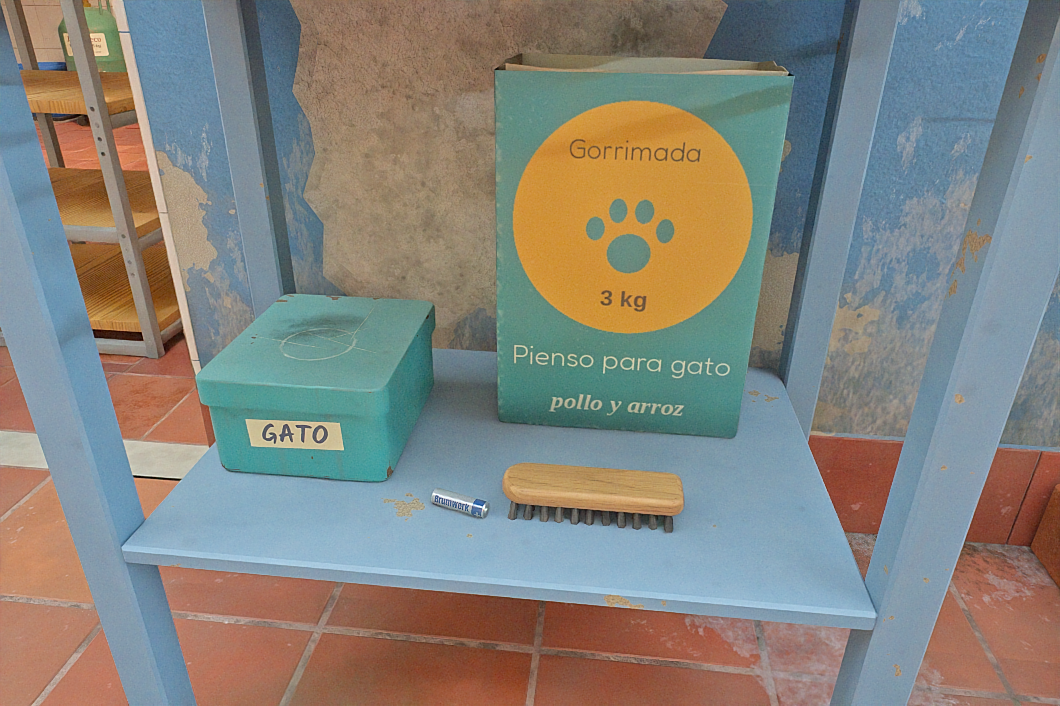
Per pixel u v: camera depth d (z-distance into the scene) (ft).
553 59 2.307
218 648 2.691
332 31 2.598
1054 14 1.185
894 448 3.072
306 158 2.819
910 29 2.398
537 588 1.822
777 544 1.955
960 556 3.158
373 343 2.275
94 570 1.973
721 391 2.327
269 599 2.906
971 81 2.445
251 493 2.132
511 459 2.295
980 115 2.487
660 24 2.470
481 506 2.017
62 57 13.006
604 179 2.075
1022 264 1.340
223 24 2.408
